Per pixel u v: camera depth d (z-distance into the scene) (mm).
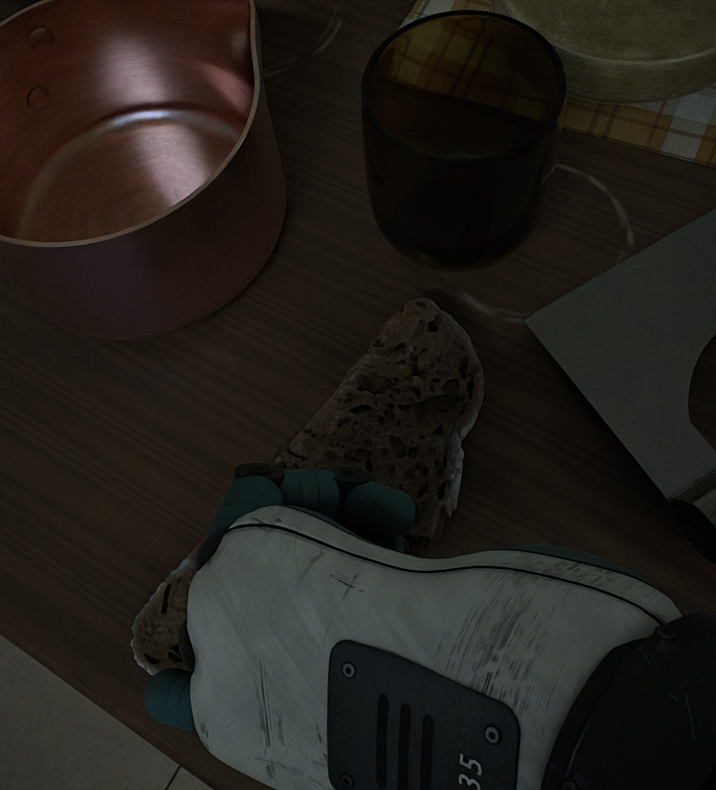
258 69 316
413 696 144
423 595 151
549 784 125
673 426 306
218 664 174
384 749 150
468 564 152
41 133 390
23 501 328
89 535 319
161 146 404
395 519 220
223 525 188
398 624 150
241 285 350
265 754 170
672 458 300
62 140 402
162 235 295
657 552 295
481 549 302
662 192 366
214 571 172
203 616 174
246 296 362
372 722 150
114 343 358
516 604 141
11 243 290
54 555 317
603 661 131
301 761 165
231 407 338
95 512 323
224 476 325
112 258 296
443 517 299
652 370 318
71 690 1027
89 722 1008
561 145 383
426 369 321
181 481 326
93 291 313
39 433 341
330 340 348
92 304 322
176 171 396
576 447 316
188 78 389
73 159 405
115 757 987
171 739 283
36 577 314
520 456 316
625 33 369
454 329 324
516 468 314
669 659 124
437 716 141
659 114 383
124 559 313
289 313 356
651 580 291
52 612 307
